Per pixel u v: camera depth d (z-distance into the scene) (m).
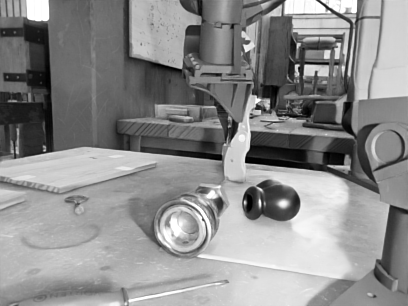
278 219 0.399
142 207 0.440
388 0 0.248
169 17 1.403
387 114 0.245
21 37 1.237
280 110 2.632
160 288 0.257
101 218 0.393
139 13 1.183
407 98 0.232
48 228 0.358
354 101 0.607
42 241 0.326
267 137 0.962
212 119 1.329
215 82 0.500
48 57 1.348
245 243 0.344
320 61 4.692
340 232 0.387
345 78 0.648
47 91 1.362
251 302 0.245
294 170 0.729
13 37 1.248
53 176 0.533
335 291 0.265
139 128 1.077
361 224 0.416
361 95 0.598
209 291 0.256
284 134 0.947
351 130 0.621
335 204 0.494
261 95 3.760
